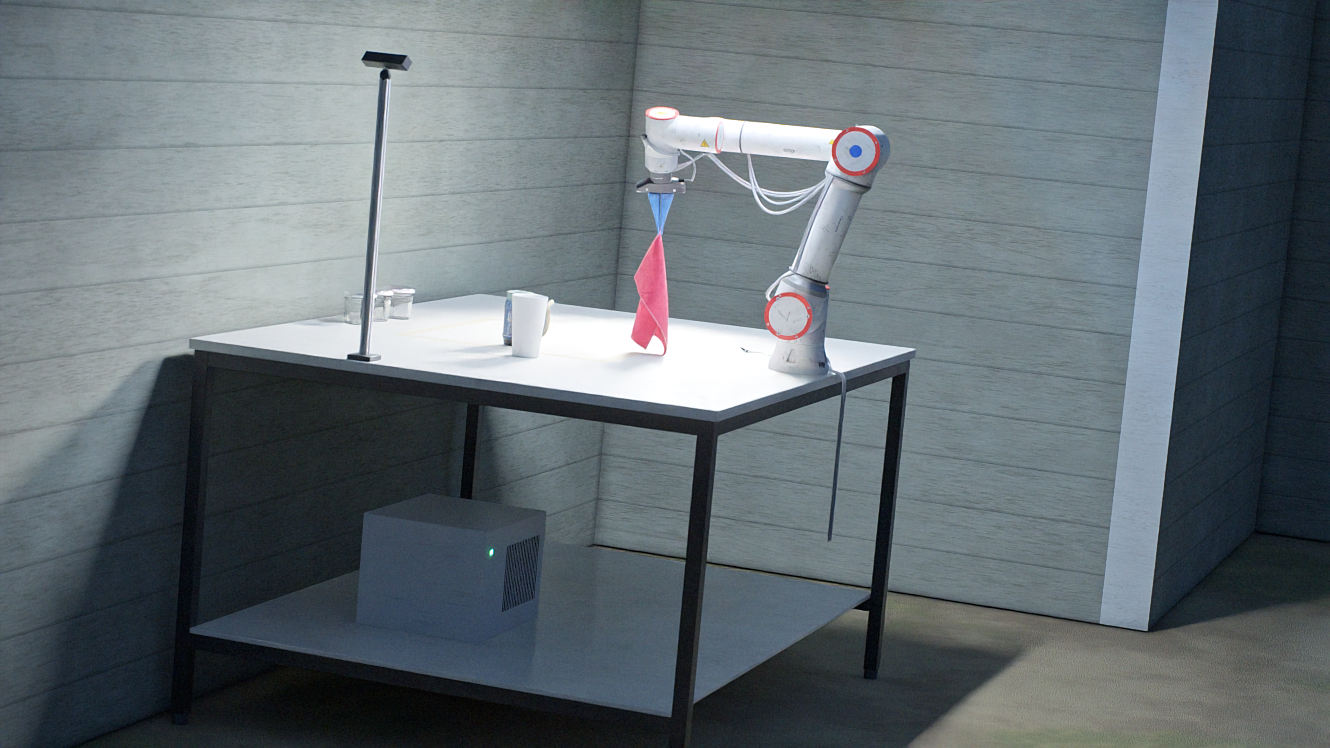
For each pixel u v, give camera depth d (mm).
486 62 8015
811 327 6746
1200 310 8888
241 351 6478
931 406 8885
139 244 6347
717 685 6504
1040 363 8751
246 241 6816
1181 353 8650
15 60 5791
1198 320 8876
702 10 9031
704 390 6410
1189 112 8523
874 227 8897
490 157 8127
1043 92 8673
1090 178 8646
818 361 6879
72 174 6049
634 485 9258
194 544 6576
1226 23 8656
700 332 7597
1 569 5984
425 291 7824
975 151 8763
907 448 8924
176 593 6712
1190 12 8496
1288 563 10173
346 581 7276
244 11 6663
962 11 8738
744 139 6869
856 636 8284
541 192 8520
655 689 6406
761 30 8969
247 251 6827
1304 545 10593
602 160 8960
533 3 8279
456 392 6313
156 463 6544
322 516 7397
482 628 6716
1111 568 8731
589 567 7743
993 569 8862
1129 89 8580
